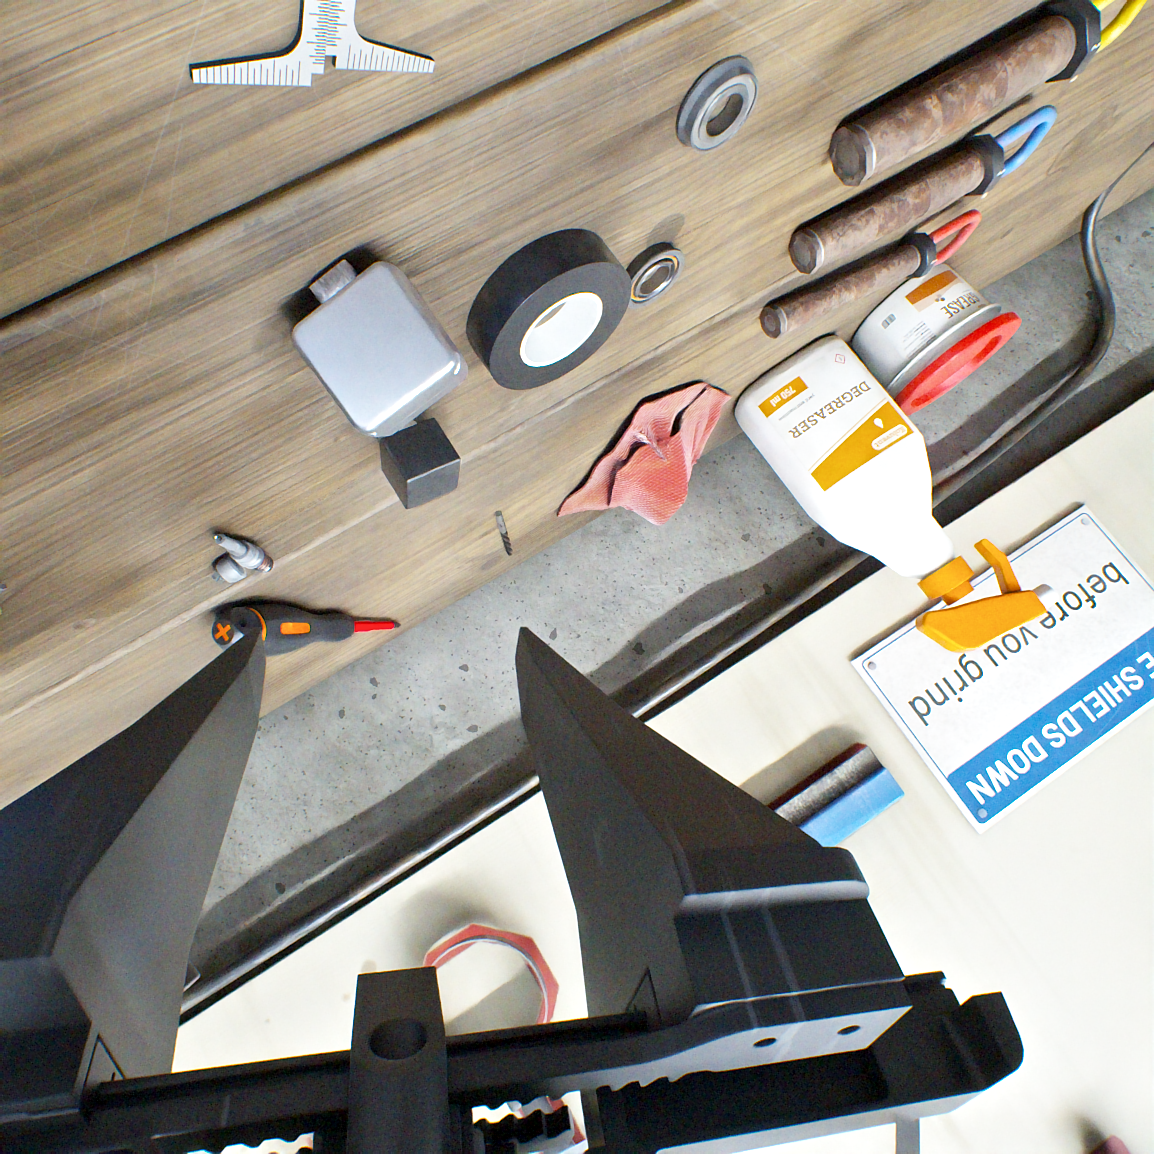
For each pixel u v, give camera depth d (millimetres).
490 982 543
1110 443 667
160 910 107
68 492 268
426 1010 87
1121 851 573
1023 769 585
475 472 440
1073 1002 544
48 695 384
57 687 384
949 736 591
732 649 606
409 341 242
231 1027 533
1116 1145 519
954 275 579
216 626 396
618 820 114
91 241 194
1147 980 548
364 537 432
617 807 114
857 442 550
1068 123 494
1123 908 562
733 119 287
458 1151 81
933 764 585
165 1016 114
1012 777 583
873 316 591
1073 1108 526
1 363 210
